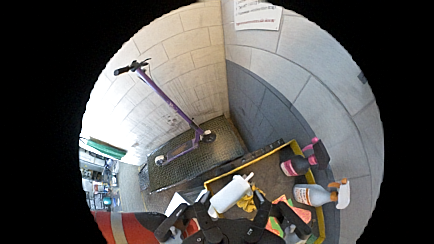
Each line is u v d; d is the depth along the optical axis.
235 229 0.054
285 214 0.062
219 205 0.105
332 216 0.160
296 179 0.334
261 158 0.350
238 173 0.358
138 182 1.178
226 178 0.353
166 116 0.858
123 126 0.481
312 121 0.232
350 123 0.081
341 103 0.087
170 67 0.393
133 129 0.635
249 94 0.582
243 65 0.417
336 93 0.088
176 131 1.201
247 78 0.479
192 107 0.971
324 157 0.135
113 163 1.359
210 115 1.273
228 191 0.118
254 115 0.684
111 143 0.430
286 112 0.350
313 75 0.125
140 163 1.255
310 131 0.260
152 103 0.588
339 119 0.117
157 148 1.147
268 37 0.130
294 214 0.057
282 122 0.414
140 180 1.136
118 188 1.064
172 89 0.608
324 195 0.149
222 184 0.346
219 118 1.312
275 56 0.194
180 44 0.243
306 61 0.109
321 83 0.118
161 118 0.833
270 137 0.604
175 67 0.420
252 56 0.295
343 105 0.084
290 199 0.306
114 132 0.402
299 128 0.316
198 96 0.863
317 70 0.100
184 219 0.075
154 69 0.314
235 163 0.341
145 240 0.064
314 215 0.256
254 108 0.627
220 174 0.330
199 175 1.112
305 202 0.228
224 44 0.378
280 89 0.304
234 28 0.174
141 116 0.604
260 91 0.448
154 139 1.042
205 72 0.616
